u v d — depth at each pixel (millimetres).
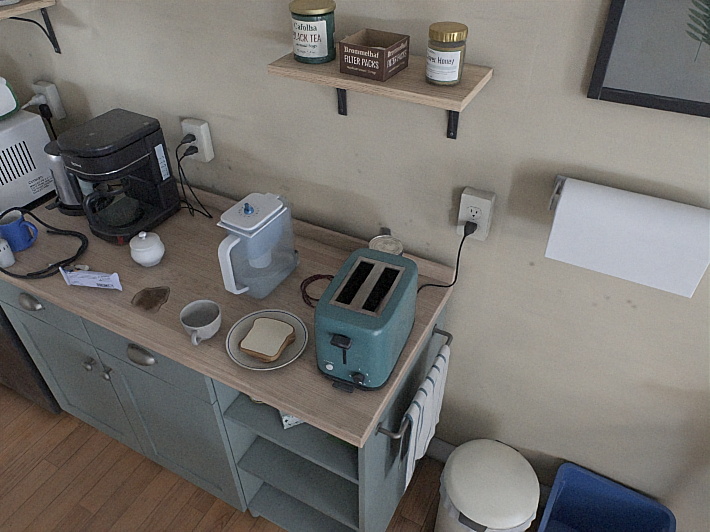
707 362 1240
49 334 1637
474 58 1097
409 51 1153
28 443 2045
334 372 1153
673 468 1474
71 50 1668
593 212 1031
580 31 978
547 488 1775
